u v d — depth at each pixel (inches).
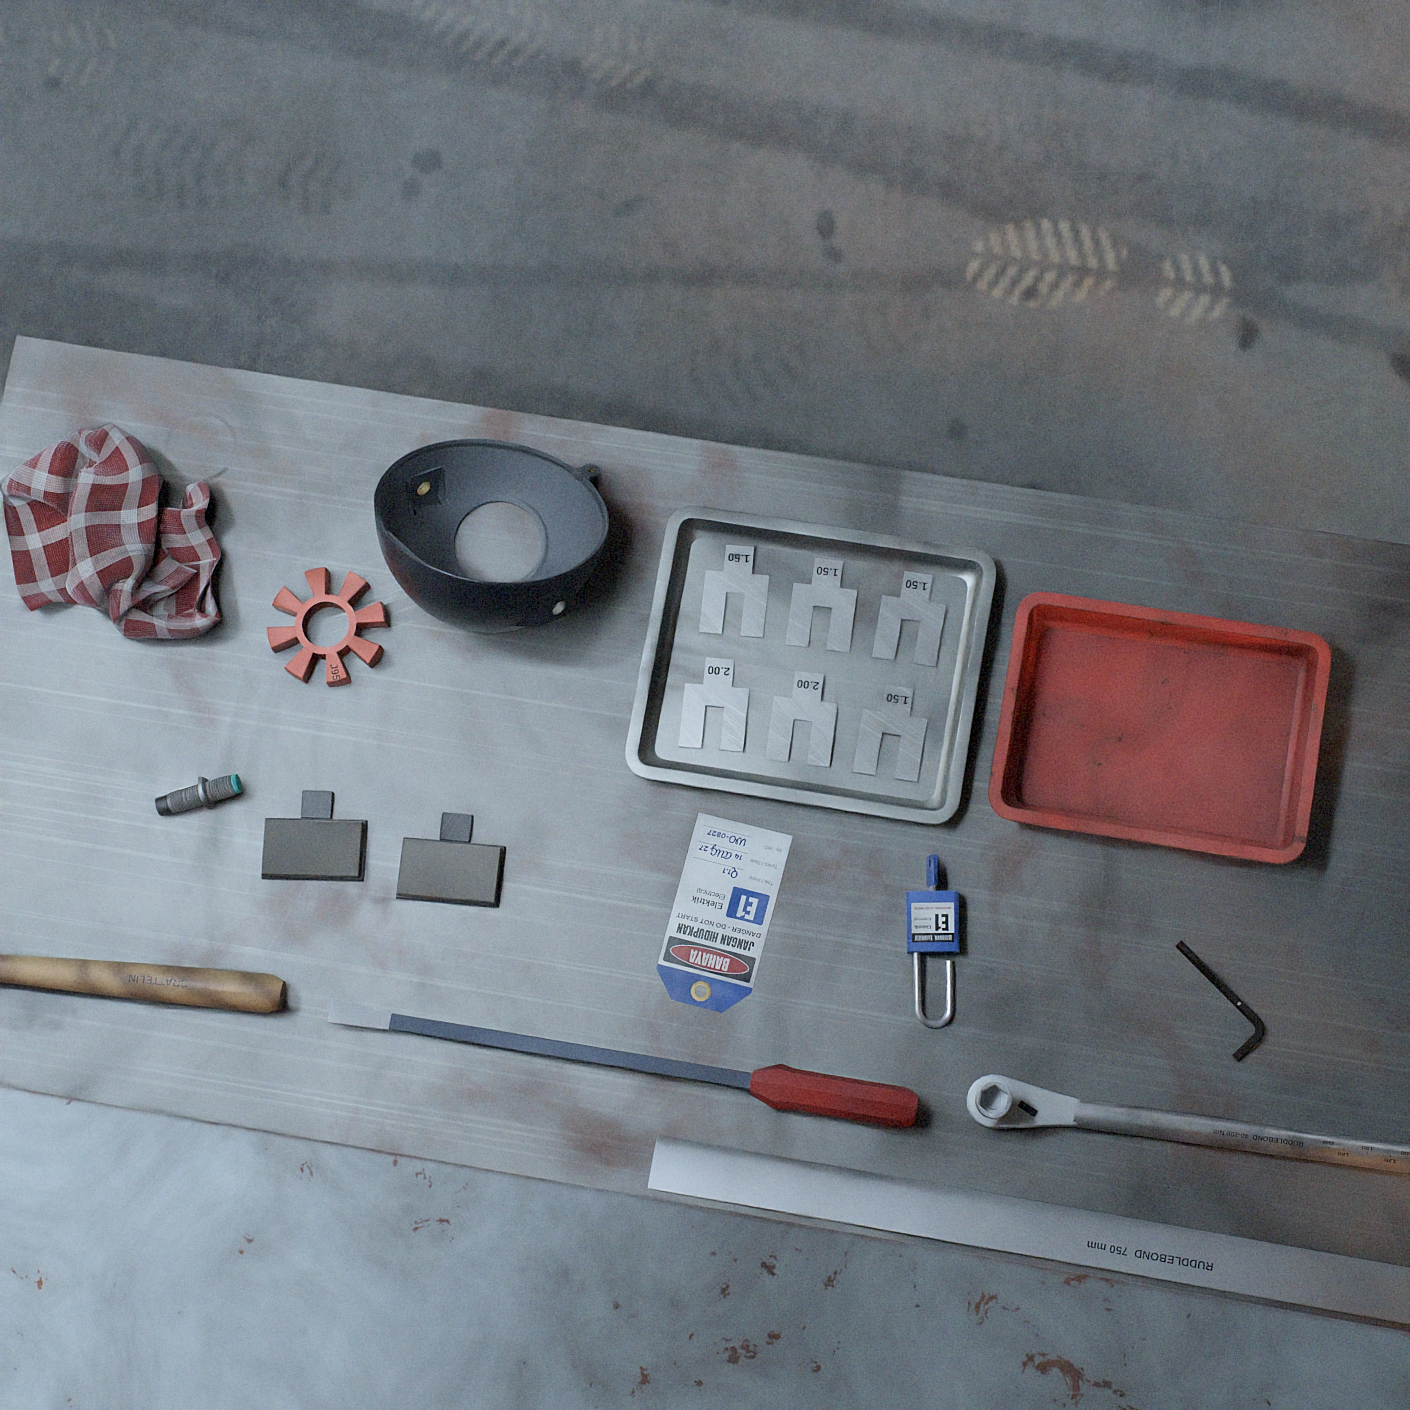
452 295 134.04
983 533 95.19
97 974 92.78
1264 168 132.86
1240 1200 90.28
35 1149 57.78
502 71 136.17
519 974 93.14
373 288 134.35
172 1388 56.65
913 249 133.12
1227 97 133.67
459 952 93.40
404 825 94.38
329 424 97.36
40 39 137.92
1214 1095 90.99
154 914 94.28
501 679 95.18
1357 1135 90.47
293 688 95.56
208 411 97.72
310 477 97.02
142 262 135.31
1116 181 133.18
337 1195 57.22
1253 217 132.41
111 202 136.02
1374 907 91.89
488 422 97.04
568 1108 92.16
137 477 95.11
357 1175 57.27
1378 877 92.07
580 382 132.80
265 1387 56.54
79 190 136.24
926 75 134.82
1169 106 133.76
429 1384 56.36
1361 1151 89.44
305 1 137.50
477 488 96.12
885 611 94.63
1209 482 129.99
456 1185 57.11
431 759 94.78
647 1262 56.58
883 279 132.91
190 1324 56.88
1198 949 91.96
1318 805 92.66
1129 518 94.99
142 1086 93.15
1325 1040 91.13
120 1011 93.70
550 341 133.29
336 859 93.72
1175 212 132.69
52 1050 93.57
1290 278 131.71
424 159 135.51
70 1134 57.80
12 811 95.29
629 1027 92.56
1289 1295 89.38
